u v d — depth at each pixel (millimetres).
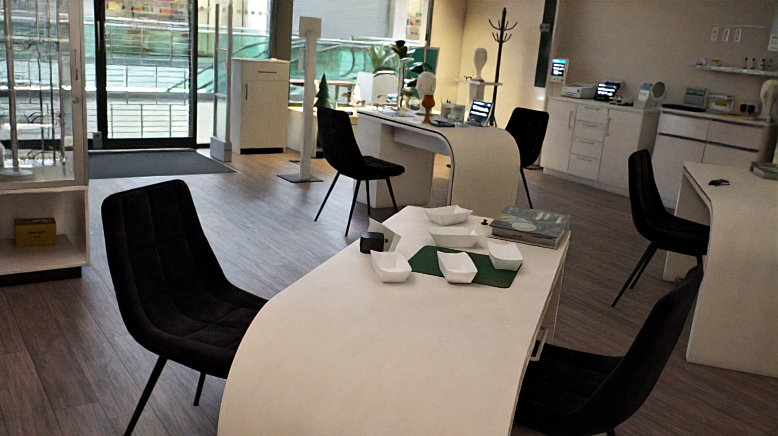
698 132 6249
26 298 3421
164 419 2498
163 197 2281
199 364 1986
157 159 6877
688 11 6700
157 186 2278
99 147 7012
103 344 3018
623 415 1766
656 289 4302
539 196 6652
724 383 3130
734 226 3181
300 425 1460
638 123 6728
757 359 3233
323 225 5092
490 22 8264
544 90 7977
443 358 1475
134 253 2162
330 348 1518
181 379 2781
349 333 1547
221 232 4727
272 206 5500
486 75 9034
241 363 1529
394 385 1444
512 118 6013
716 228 3192
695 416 2822
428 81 5563
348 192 6178
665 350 1738
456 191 4854
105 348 2984
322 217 5303
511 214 2442
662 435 2661
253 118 7443
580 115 7287
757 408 2929
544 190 6944
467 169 4860
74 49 3380
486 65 9018
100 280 3723
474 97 7477
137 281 2146
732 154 6012
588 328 3619
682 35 6770
